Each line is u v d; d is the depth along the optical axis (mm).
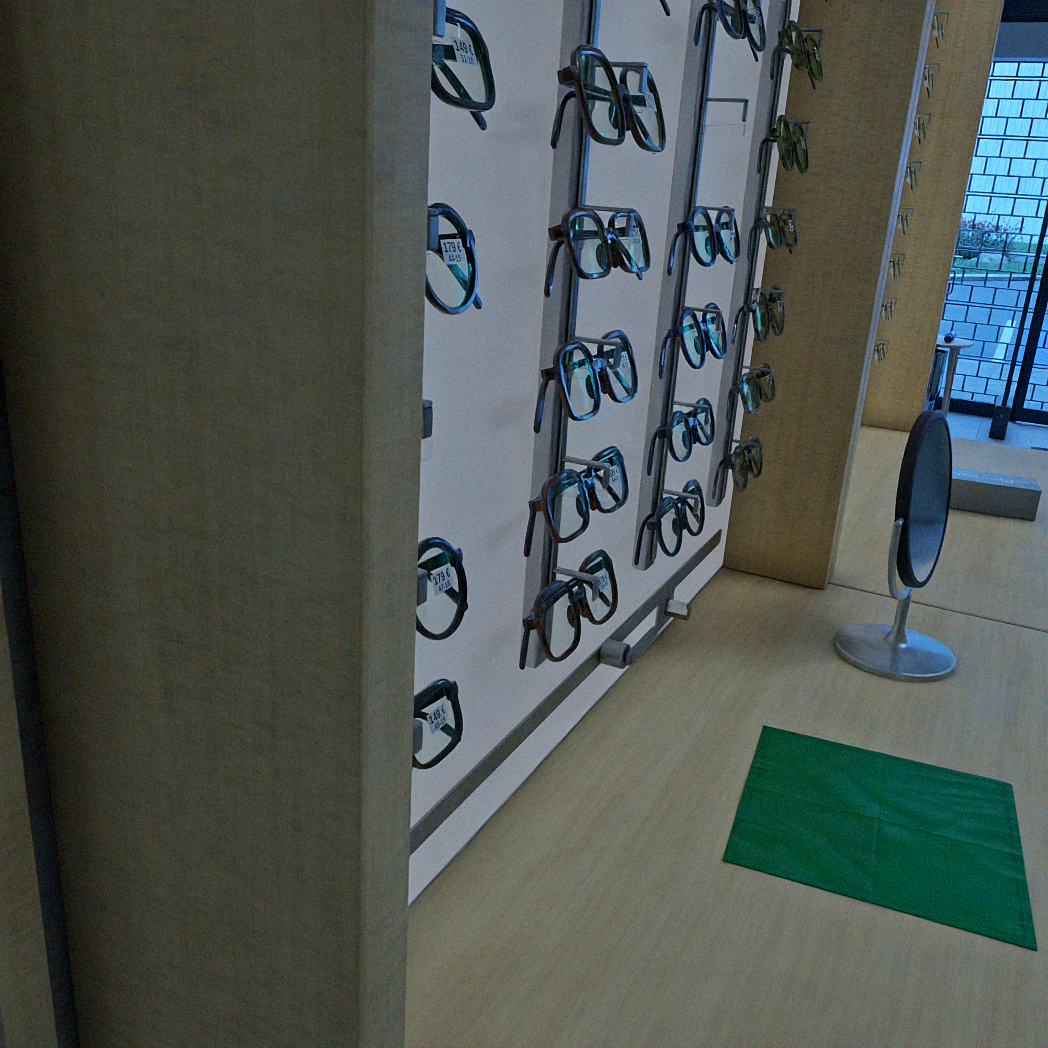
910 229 1975
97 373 313
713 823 763
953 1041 579
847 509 1545
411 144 263
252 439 291
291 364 277
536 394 668
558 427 669
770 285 1153
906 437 2034
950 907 688
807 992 608
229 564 310
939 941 657
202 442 301
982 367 8410
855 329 1124
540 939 636
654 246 813
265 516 297
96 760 369
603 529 842
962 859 739
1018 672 1043
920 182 1945
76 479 331
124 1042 414
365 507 280
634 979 609
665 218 823
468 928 642
